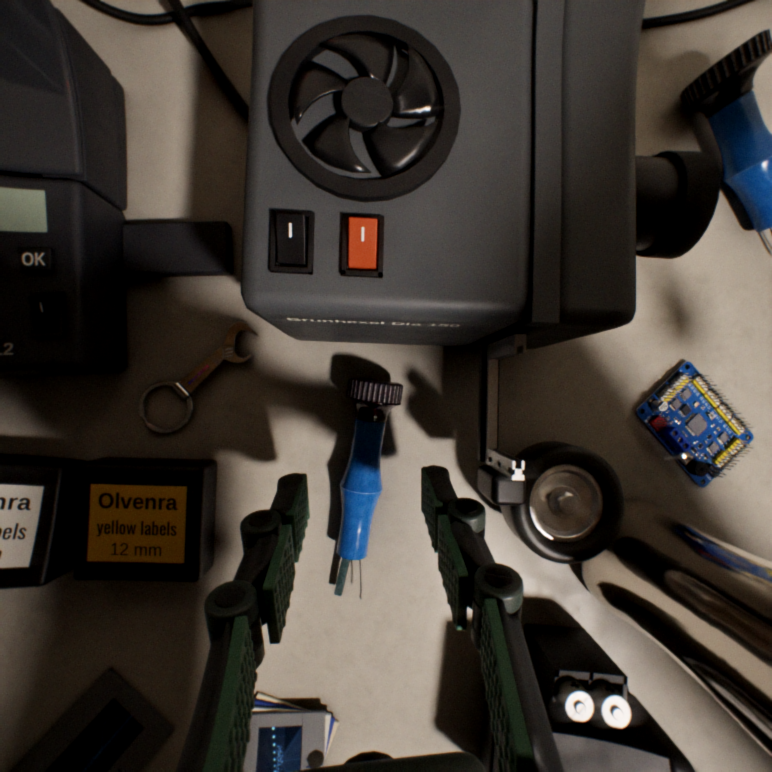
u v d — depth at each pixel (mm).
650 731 217
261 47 159
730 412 264
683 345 273
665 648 196
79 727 244
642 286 272
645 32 278
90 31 259
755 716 151
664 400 265
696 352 273
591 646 242
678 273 274
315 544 256
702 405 268
